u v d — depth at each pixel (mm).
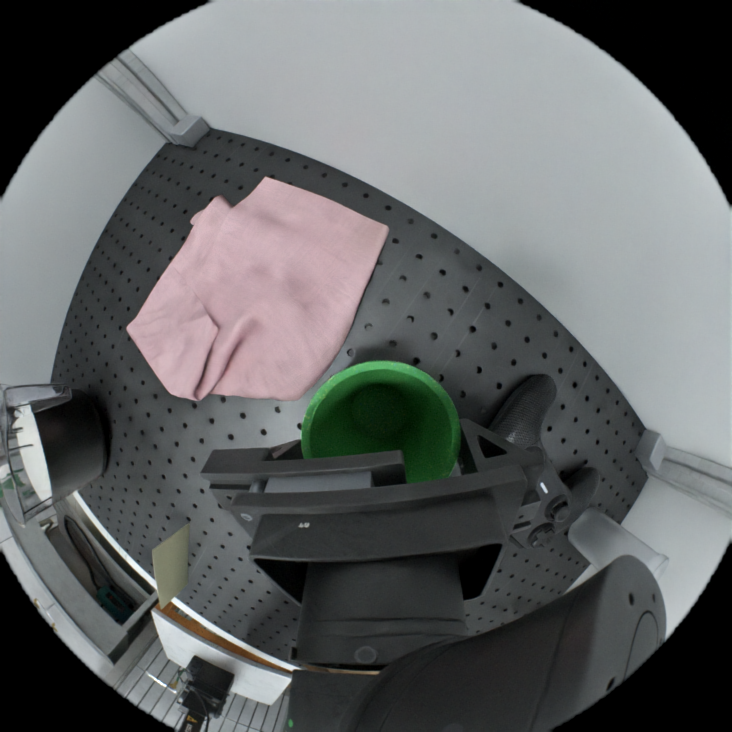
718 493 76
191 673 243
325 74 113
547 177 112
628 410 248
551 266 185
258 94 155
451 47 58
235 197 255
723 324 53
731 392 60
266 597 274
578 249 145
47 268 186
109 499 280
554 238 155
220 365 244
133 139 193
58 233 176
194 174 255
